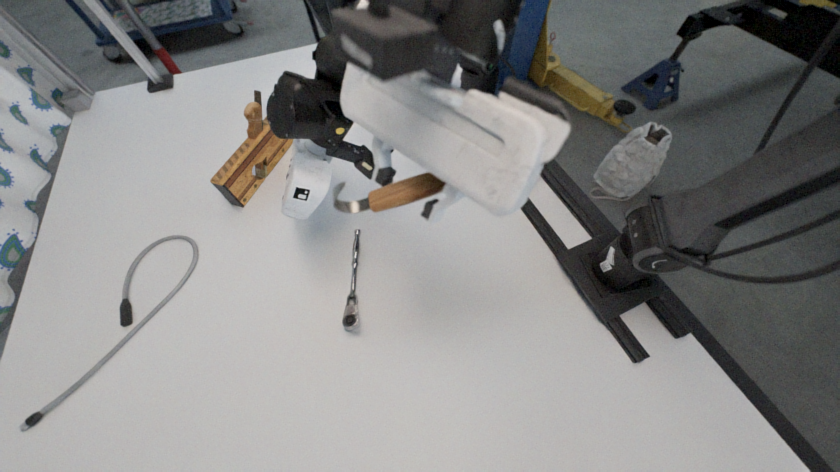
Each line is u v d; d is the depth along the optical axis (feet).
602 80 6.973
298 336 1.569
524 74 6.774
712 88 6.799
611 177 4.914
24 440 1.338
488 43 0.681
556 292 1.690
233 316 1.625
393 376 1.468
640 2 9.064
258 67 2.881
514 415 1.381
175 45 7.848
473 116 0.724
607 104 5.833
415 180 0.957
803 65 7.271
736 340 3.932
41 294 1.694
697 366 1.488
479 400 1.413
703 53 7.565
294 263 1.790
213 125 2.443
